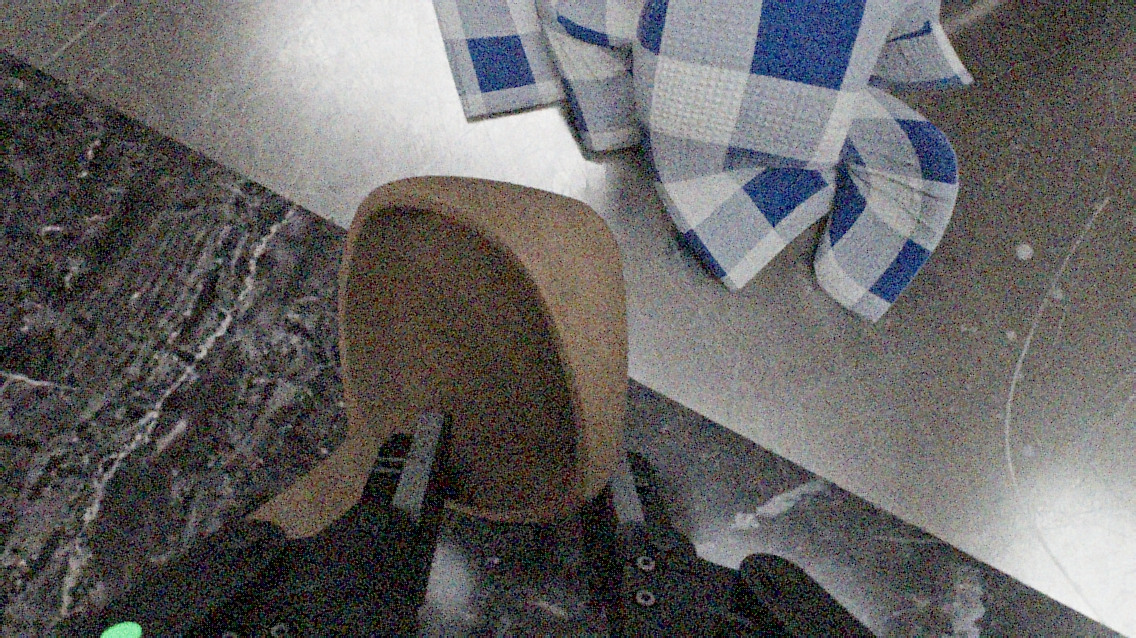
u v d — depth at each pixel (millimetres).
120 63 197
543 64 195
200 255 185
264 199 188
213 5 200
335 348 181
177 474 175
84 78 196
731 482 177
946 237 192
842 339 187
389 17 201
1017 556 178
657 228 191
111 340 181
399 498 113
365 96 196
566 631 170
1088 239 192
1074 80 200
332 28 200
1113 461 182
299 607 97
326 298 183
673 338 186
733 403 183
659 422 179
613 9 176
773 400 184
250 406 178
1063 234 193
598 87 182
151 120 194
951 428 183
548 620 171
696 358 185
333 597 84
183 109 195
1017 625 172
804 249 191
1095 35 203
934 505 180
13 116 191
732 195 180
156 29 199
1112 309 189
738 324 187
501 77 194
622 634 85
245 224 186
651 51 145
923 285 190
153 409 178
